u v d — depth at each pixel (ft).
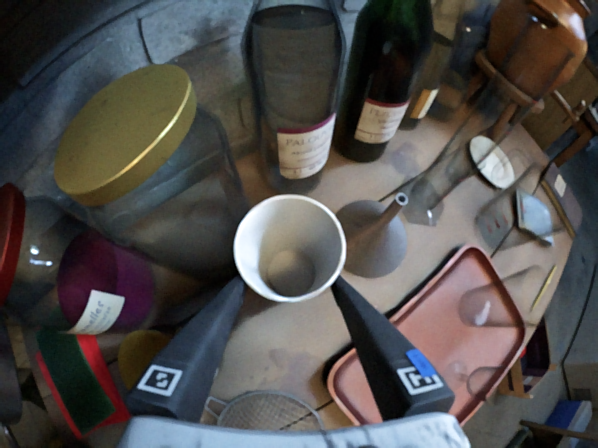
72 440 0.509
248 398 0.750
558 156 2.421
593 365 1.714
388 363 0.248
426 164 1.135
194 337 0.291
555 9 0.304
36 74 0.264
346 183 1.072
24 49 0.175
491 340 0.818
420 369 0.224
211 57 0.654
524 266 0.952
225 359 0.801
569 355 2.645
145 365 0.472
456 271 0.935
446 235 1.002
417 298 0.843
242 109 0.949
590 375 1.740
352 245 0.889
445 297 0.894
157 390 0.180
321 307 0.885
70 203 0.706
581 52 0.363
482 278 0.923
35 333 0.709
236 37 0.641
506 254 0.974
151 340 0.498
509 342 0.807
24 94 0.274
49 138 0.446
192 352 0.257
